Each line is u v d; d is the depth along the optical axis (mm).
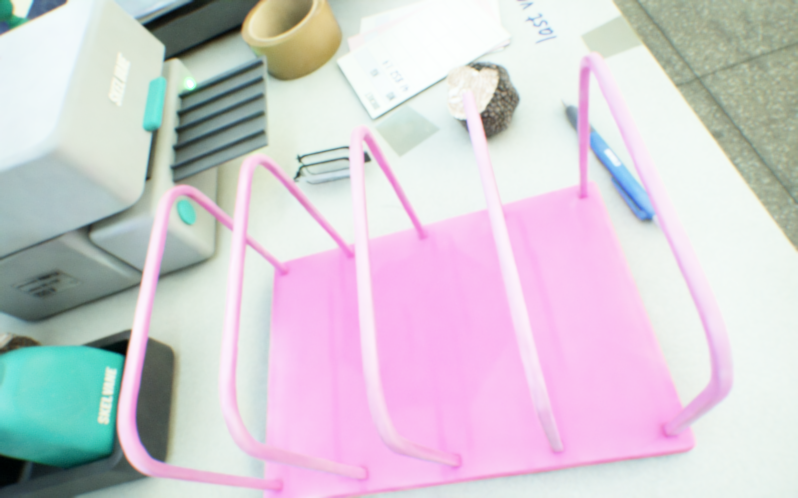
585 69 237
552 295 311
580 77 243
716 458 258
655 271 314
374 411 180
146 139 396
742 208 315
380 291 354
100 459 344
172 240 409
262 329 394
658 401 264
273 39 505
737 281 295
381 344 334
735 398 268
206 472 249
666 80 381
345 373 332
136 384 221
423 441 294
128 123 384
